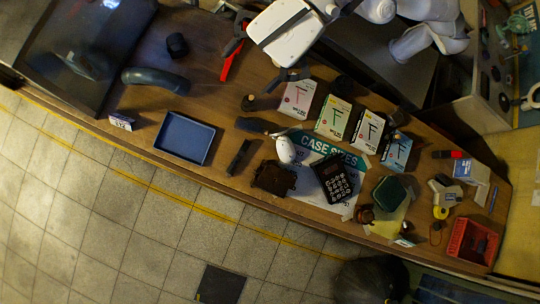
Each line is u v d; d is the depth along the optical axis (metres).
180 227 1.641
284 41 0.436
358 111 0.969
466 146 1.700
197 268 1.641
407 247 0.977
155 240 1.593
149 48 0.809
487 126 1.452
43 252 1.371
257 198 0.856
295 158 0.896
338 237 1.888
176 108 0.818
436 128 1.646
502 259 1.099
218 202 1.715
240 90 0.872
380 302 1.491
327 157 0.901
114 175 1.564
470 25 1.854
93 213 1.505
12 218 1.322
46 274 1.357
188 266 1.628
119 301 1.483
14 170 1.360
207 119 0.839
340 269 1.873
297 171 0.894
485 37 1.317
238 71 0.875
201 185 1.698
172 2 0.838
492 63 1.327
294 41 0.434
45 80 0.422
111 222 1.531
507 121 1.312
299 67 0.929
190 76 0.836
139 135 0.783
